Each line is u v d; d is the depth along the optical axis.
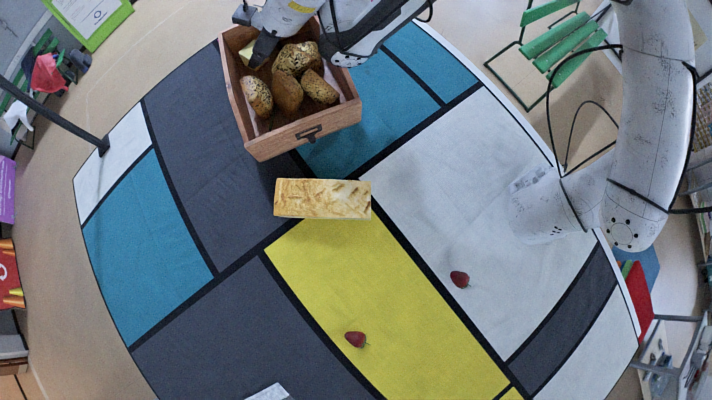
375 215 0.540
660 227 0.158
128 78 1.664
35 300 1.102
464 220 0.539
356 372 0.462
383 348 0.476
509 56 1.702
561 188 0.381
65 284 1.208
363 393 0.450
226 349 0.466
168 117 0.596
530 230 0.482
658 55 0.107
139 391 1.065
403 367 0.465
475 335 0.479
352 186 0.511
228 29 0.523
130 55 1.740
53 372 0.905
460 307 0.495
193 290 0.494
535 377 0.444
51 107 1.664
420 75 0.624
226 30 0.523
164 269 0.502
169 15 1.853
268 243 0.524
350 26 0.345
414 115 0.595
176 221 0.530
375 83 0.615
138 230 0.522
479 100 0.610
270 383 0.450
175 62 1.675
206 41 1.718
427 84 0.617
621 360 0.425
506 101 0.616
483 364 0.462
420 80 0.620
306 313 0.492
